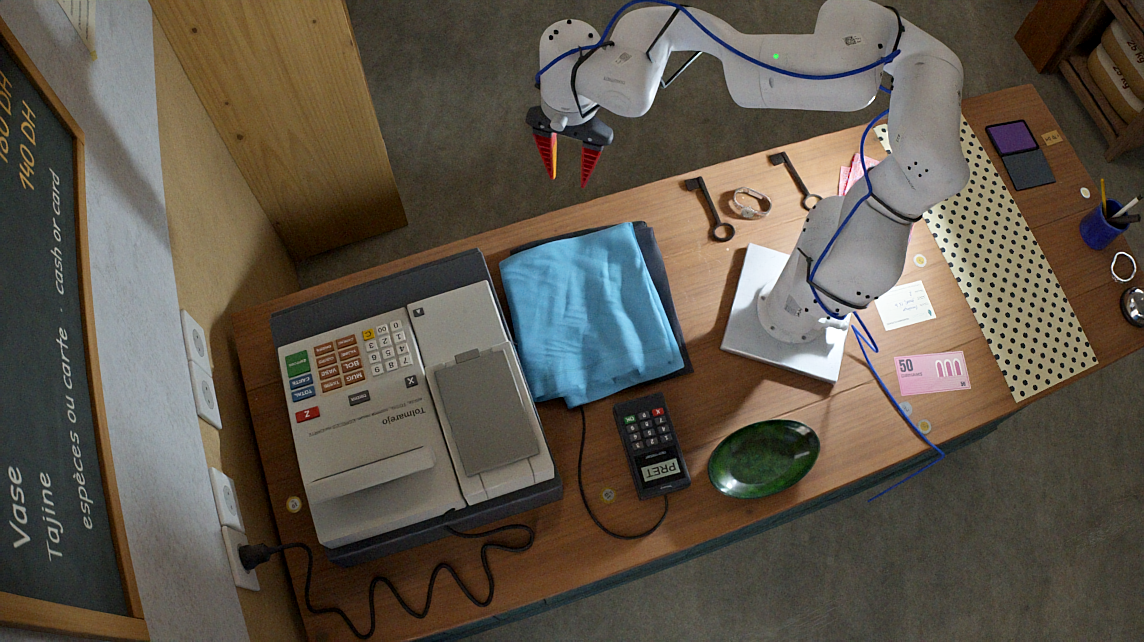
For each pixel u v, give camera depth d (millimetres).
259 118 1864
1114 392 2364
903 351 1440
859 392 1410
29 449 611
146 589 778
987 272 1498
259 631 1087
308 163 2087
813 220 1182
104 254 947
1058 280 1500
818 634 2103
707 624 2114
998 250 1517
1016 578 2152
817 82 877
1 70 708
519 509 1294
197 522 1004
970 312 1470
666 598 2139
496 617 1945
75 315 790
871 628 2107
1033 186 1575
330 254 2489
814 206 1196
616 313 1417
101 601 650
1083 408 2343
